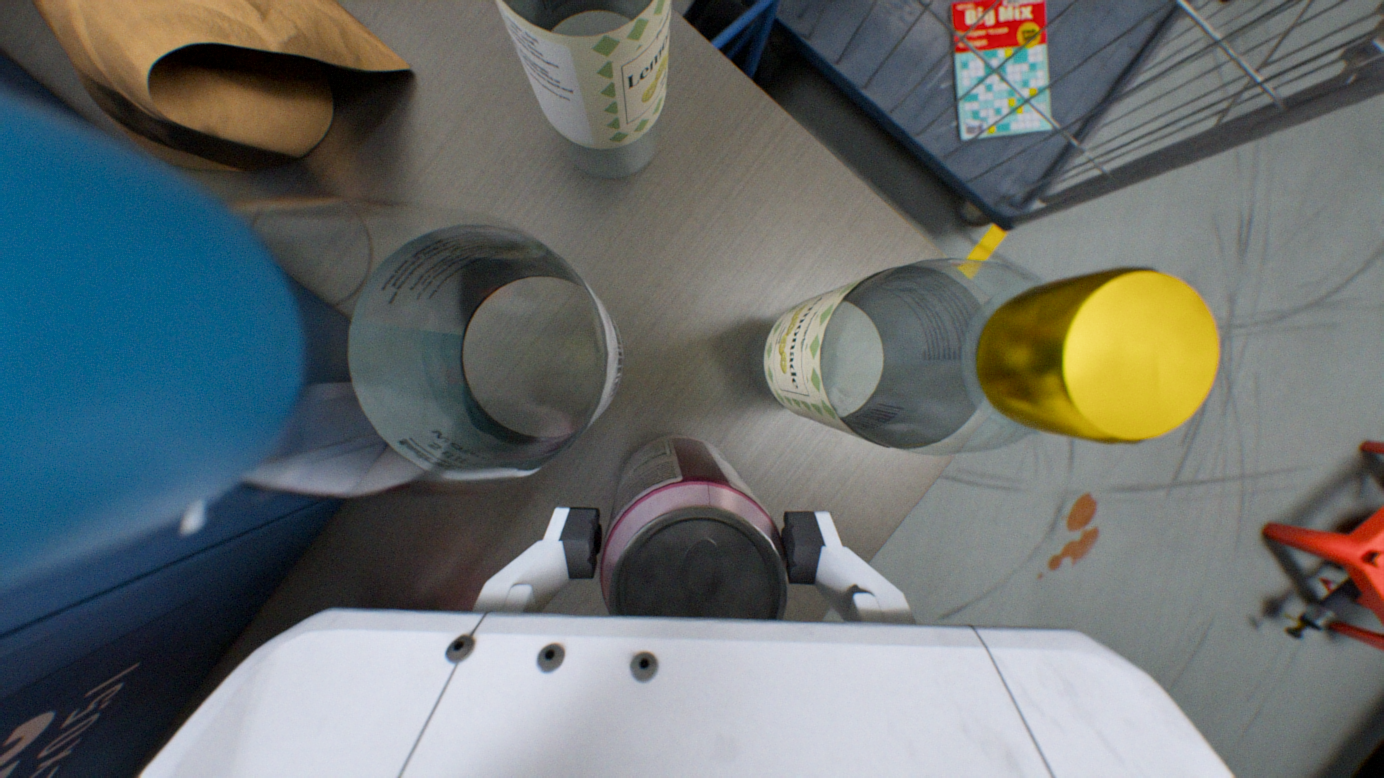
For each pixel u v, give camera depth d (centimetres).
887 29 92.8
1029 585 122.5
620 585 13.8
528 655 9.7
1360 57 52.4
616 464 24.7
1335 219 120.4
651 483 15.3
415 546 24.3
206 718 8.4
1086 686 9.0
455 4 22.6
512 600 11.8
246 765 8.0
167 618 16.1
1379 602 111.8
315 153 22.7
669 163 23.7
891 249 24.8
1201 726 128.8
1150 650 126.1
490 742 8.3
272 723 8.6
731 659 9.6
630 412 24.5
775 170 24.1
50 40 21.6
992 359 8.7
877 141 111.6
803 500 25.5
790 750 8.1
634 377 24.4
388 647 9.9
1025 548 121.7
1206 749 8.1
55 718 14.4
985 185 96.3
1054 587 123.0
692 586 13.8
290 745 8.3
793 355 16.6
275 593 24.1
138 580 13.1
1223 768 7.9
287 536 20.1
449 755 8.1
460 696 9.0
